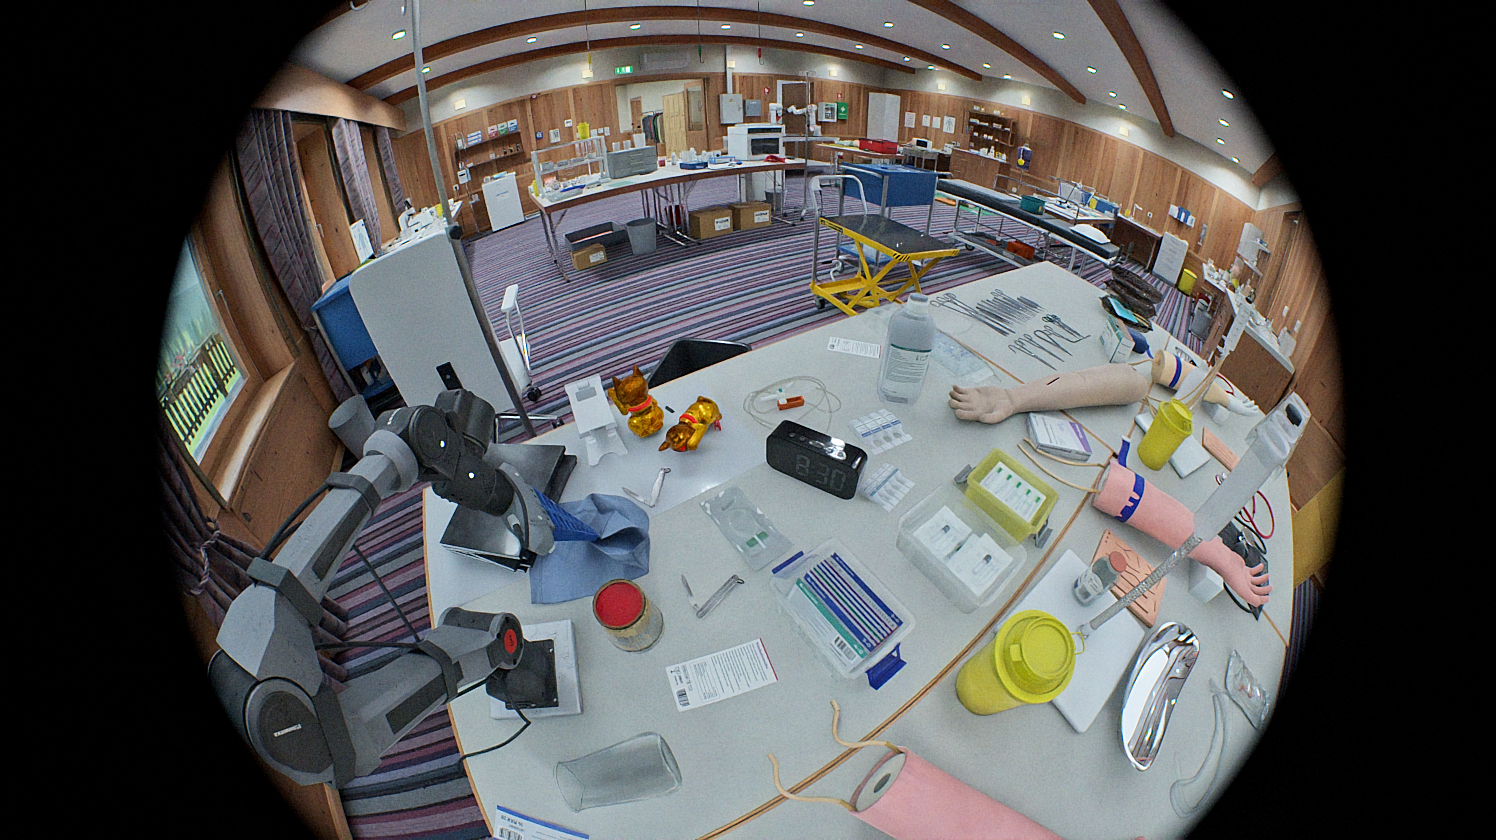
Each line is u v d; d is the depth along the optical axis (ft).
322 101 3.586
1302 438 2.613
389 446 0.791
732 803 1.093
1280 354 3.020
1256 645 0.900
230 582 1.621
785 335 7.976
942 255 6.216
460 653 0.904
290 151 2.928
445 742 2.665
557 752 1.192
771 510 2.093
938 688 1.376
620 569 1.785
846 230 6.815
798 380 2.883
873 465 2.294
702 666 1.507
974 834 0.739
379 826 1.577
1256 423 2.412
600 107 17.557
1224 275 9.099
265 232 2.836
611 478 2.259
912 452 2.357
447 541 1.739
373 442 0.775
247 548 1.931
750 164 11.478
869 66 23.323
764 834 0.996
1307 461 2.500
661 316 8.724
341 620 3.391
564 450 2.245
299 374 4.342
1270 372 3.324
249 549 1.960
